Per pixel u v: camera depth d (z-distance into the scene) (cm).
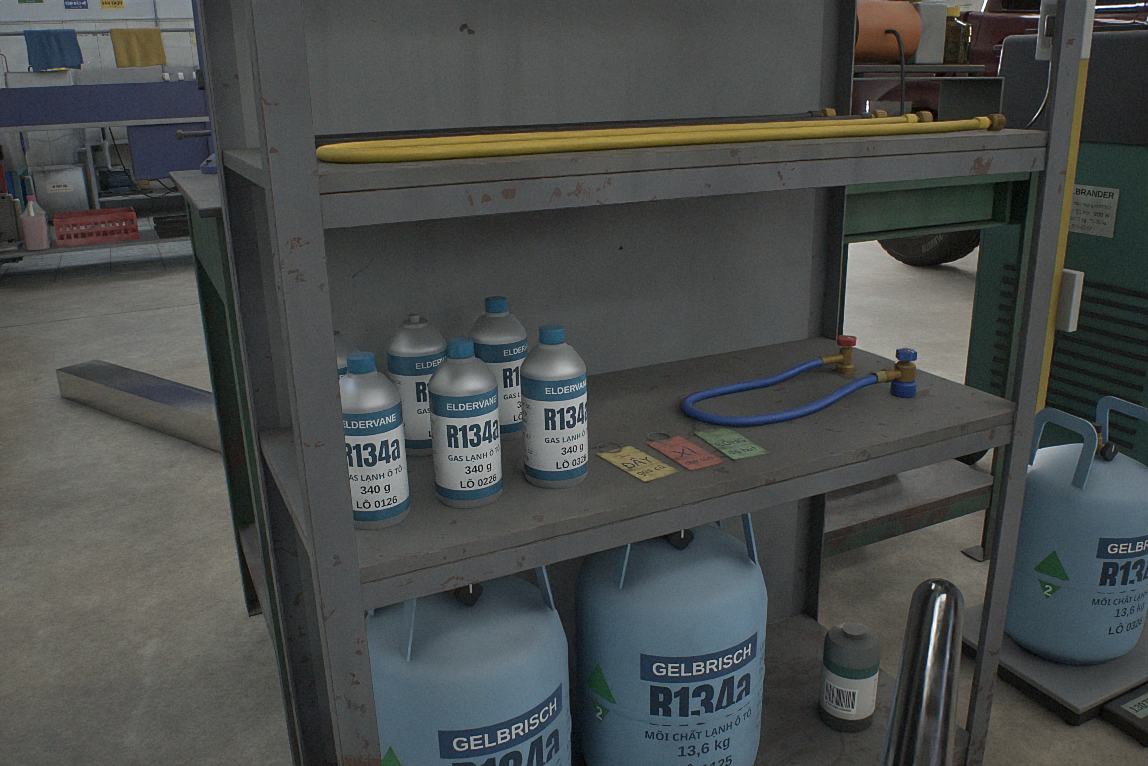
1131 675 149.4
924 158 94.8
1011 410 112.5
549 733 102.4
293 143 67.1
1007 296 214.7
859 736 130.9
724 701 111.1
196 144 532.0
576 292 125.5
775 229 137.4
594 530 88.9
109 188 769.0
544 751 102.2
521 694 97.8
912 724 43.9
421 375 99.7
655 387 124.0
